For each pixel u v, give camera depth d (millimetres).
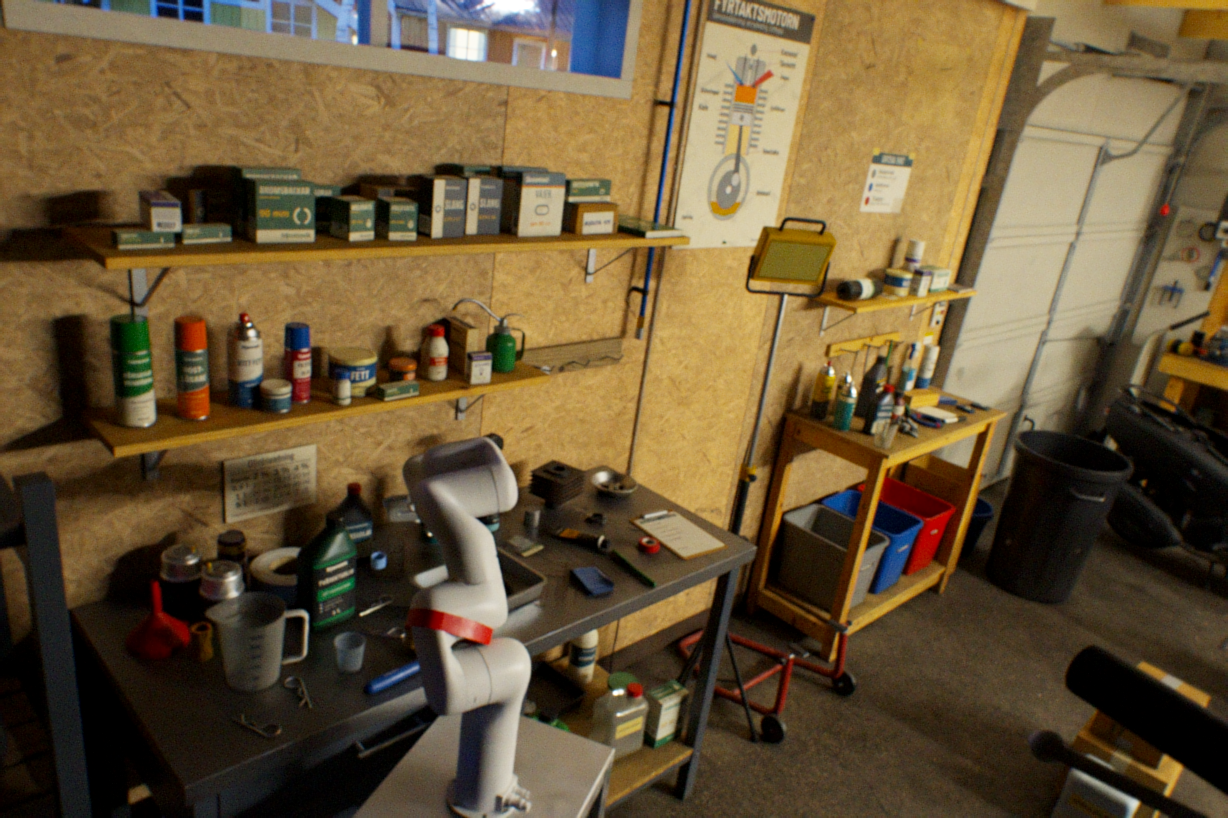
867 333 3673
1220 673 3794
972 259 4056
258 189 1598
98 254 1422
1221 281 5559
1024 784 2992
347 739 1664
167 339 1748
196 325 1639
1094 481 3864
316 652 1772
